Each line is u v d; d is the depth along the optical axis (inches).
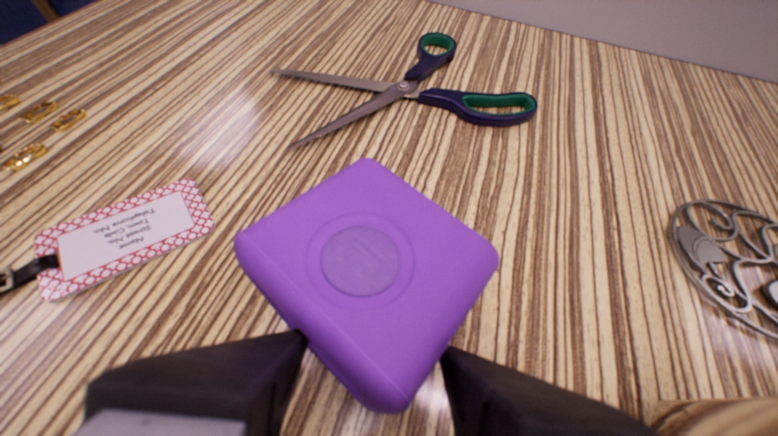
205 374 2.15
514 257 7.81
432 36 12.92
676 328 7.11
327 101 10.66
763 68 13.58
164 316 6.37
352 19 14.05
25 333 6.00
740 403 4.75
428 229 4.38
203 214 7.65
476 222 8.32
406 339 3.43
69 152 8.54
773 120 12.22
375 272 3.87
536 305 7.15
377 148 9.58
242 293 6.76
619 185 9.53
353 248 4.02
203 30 12.53
